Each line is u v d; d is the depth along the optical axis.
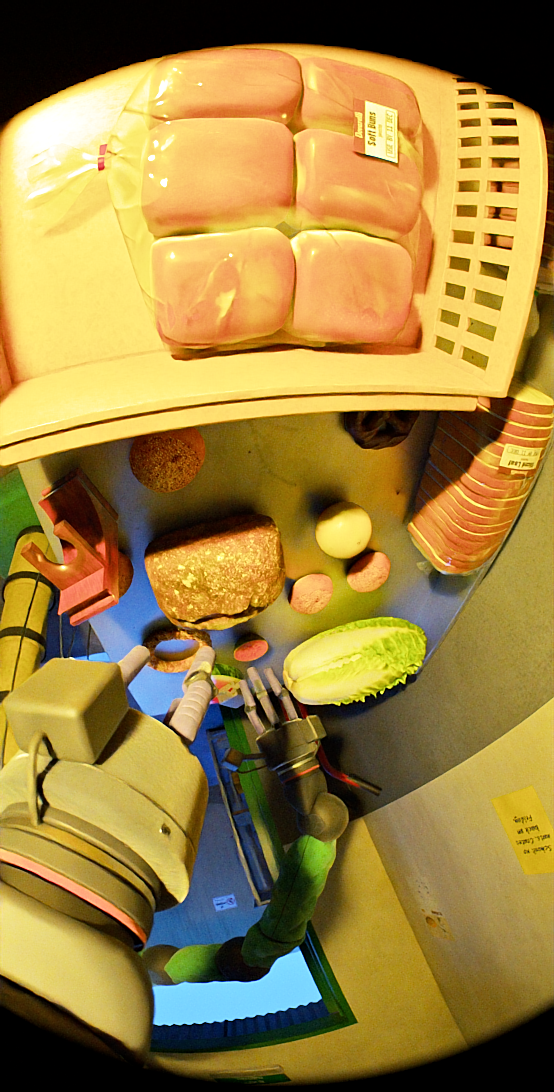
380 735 1.110
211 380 0.203
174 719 0.152
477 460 0.360
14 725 0.091
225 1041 0.566
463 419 0.372
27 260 0.168
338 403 0.217
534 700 0.503
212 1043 0.541
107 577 0.288
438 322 0.285
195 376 0.210
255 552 0.394
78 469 0.315
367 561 0.545
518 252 0.169
